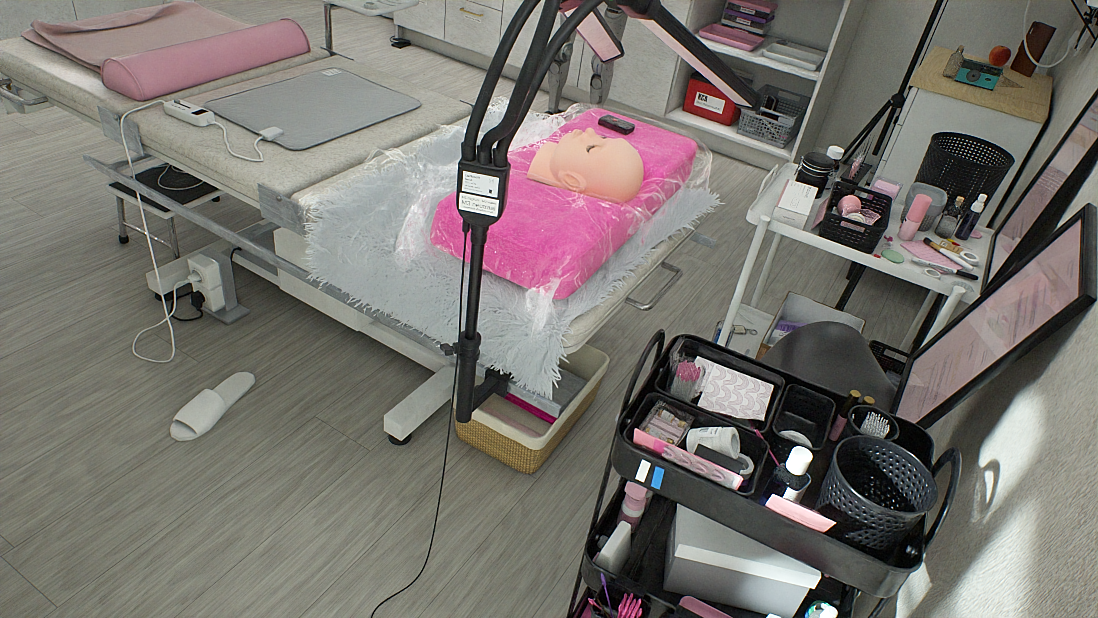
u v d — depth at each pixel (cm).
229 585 153.0
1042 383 102.7
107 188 229.7
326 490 175.0
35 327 205.9
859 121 363.9
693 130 366.9
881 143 331.3
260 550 160.3
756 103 135.7
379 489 177.2
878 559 91.2
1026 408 104.7
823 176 181.0
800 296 209.9
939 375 127.7
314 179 163.0
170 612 146.9
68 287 221.2
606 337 235.6
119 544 157.1
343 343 217.1
